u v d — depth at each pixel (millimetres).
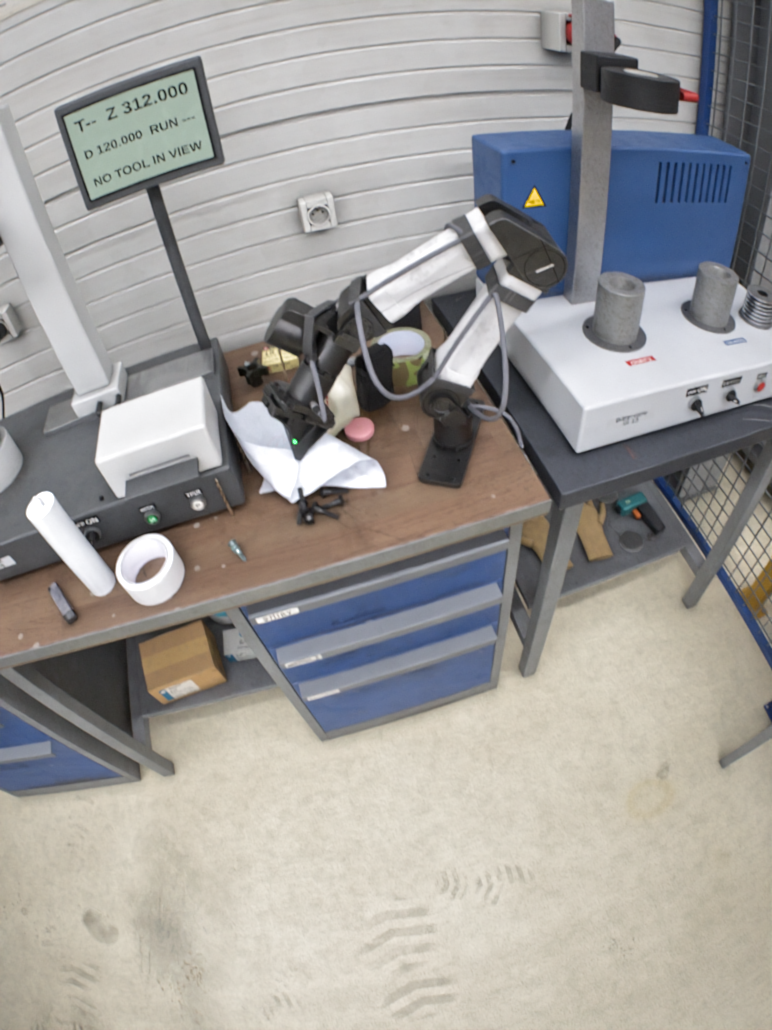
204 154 694
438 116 923
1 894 1177
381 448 956
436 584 1025
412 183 1031
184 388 823
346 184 996
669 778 1316
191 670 1360
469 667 1378
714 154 813
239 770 1471
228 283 1089
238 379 1123
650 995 930
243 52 730
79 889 1222
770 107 895
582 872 1197
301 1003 1029
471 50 820
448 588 1048
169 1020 975
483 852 1273
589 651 1596
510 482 884
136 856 1302
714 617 1598
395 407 1017
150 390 955
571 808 1315
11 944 1068
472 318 720
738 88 909
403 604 1045
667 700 1461
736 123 990
